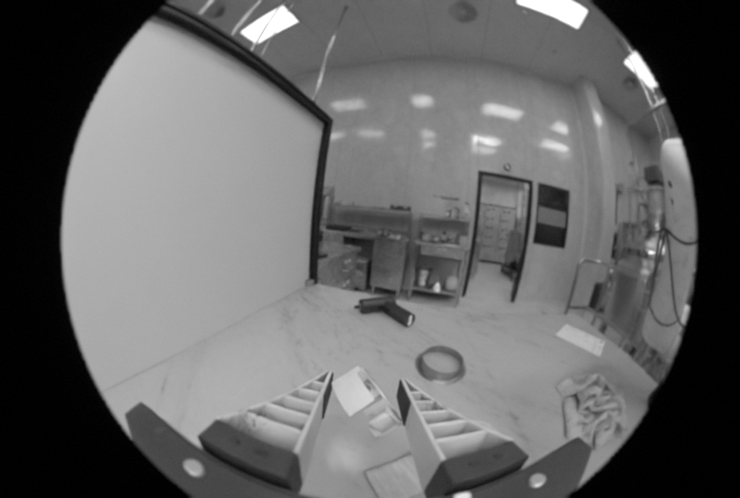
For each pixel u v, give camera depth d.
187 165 0.249
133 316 0.131
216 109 0.271
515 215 5.727
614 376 0.144
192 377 0.191
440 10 1.466
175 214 0.243
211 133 0.284
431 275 3.216
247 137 0.392
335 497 0.081
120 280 0.114
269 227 0.549
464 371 0.358
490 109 2.606
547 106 2.205
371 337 0.494
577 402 0.155
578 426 0.097
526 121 2.425
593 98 1.374
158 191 0.194
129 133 0.091
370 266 3.168
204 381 0.200
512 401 0.239
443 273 3.155
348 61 3.144
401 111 3.068
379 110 3.176
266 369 0.302
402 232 3.213
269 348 0.370
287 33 2.001
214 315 0.351
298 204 0.682
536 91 2.219
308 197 0.739
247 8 1.019
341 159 3.476
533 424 0.163
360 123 3.304
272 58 2.673
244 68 0.287
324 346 0.427
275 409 0.052
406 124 3.074
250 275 0.485
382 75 3.068
